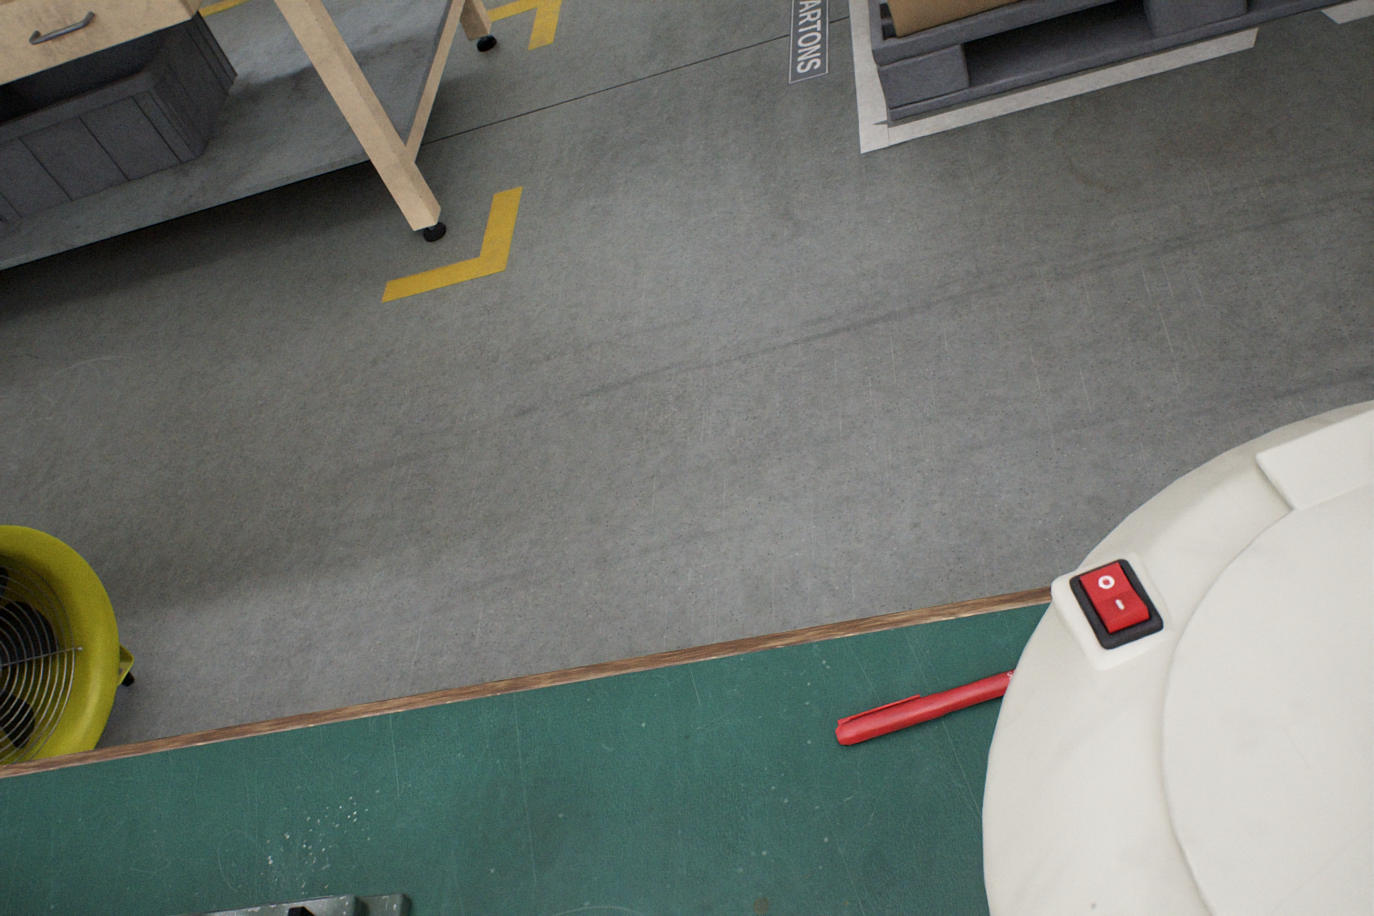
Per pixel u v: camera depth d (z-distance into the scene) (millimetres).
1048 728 267
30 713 1845
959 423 1753
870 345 1912
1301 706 240
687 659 684
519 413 2086
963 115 2199
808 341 1963
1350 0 2054
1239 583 262
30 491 2425
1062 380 1741
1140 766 250
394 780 698
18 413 2629
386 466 2113
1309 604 253
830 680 646
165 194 2616
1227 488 286
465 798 674
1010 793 267
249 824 713
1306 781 231
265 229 2784
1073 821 249
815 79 2433
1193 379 1667
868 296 1984
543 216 2443
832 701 637
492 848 649
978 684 605
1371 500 264
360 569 1971
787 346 1972
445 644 1809
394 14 2816
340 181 2810
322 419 2258
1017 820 262
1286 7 2068
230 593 2038
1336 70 1958
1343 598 251
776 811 608
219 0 3801
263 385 2391
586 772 659
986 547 1605
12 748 1843
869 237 2075
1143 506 306
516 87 2817
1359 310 1649
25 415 2614
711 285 2133
